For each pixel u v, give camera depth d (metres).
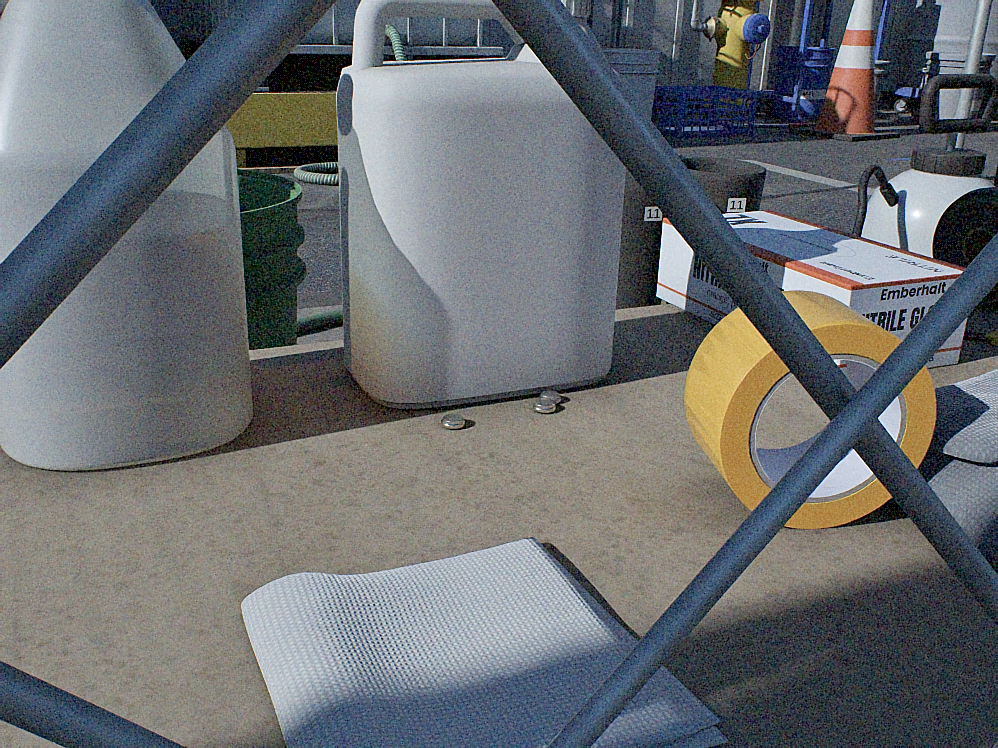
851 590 0.465
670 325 0.842
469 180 0.603
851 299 0.699
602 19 5.059
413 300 0.619
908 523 0.528
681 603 0.078
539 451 0.598
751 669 0.407
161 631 0.419
